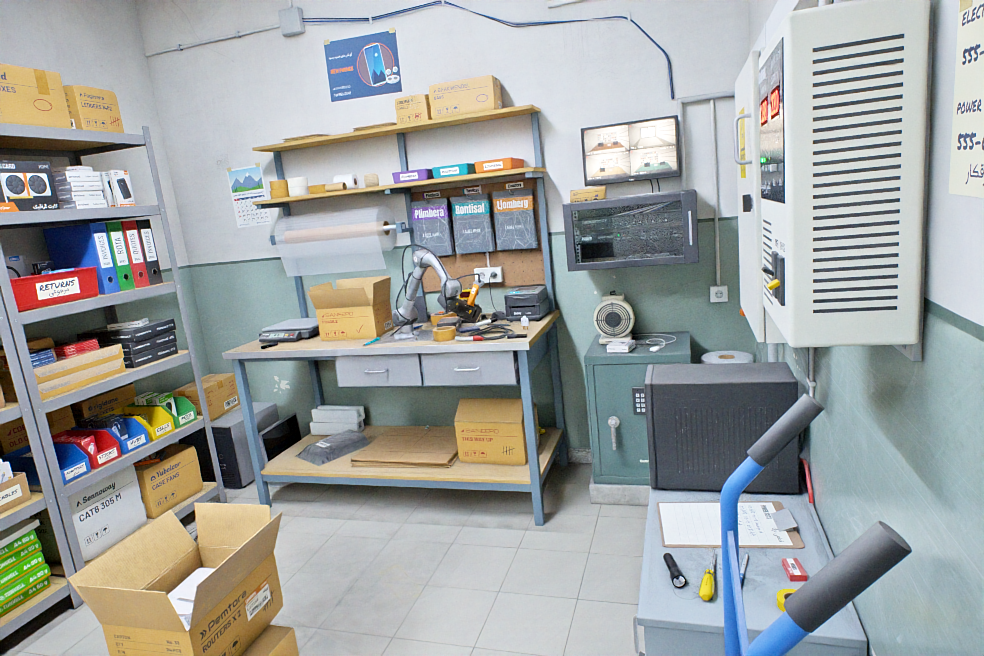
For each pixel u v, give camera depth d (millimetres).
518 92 3045
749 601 1318
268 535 1682
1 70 2410
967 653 746
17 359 2358
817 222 824
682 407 1752
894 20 751
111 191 2916
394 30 3152
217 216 3710
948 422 772
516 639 2089
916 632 920
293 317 3714
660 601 1348
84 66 3229
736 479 881
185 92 3584
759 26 2361
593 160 2925
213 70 3501
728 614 930
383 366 2820
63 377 2575
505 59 3028
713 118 2805
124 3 3480
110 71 3376
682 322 3064
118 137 2826
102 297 2716
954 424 755
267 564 1727
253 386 3916
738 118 1372
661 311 3082
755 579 1387
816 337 856
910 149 776
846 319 840
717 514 1663
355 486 3404
